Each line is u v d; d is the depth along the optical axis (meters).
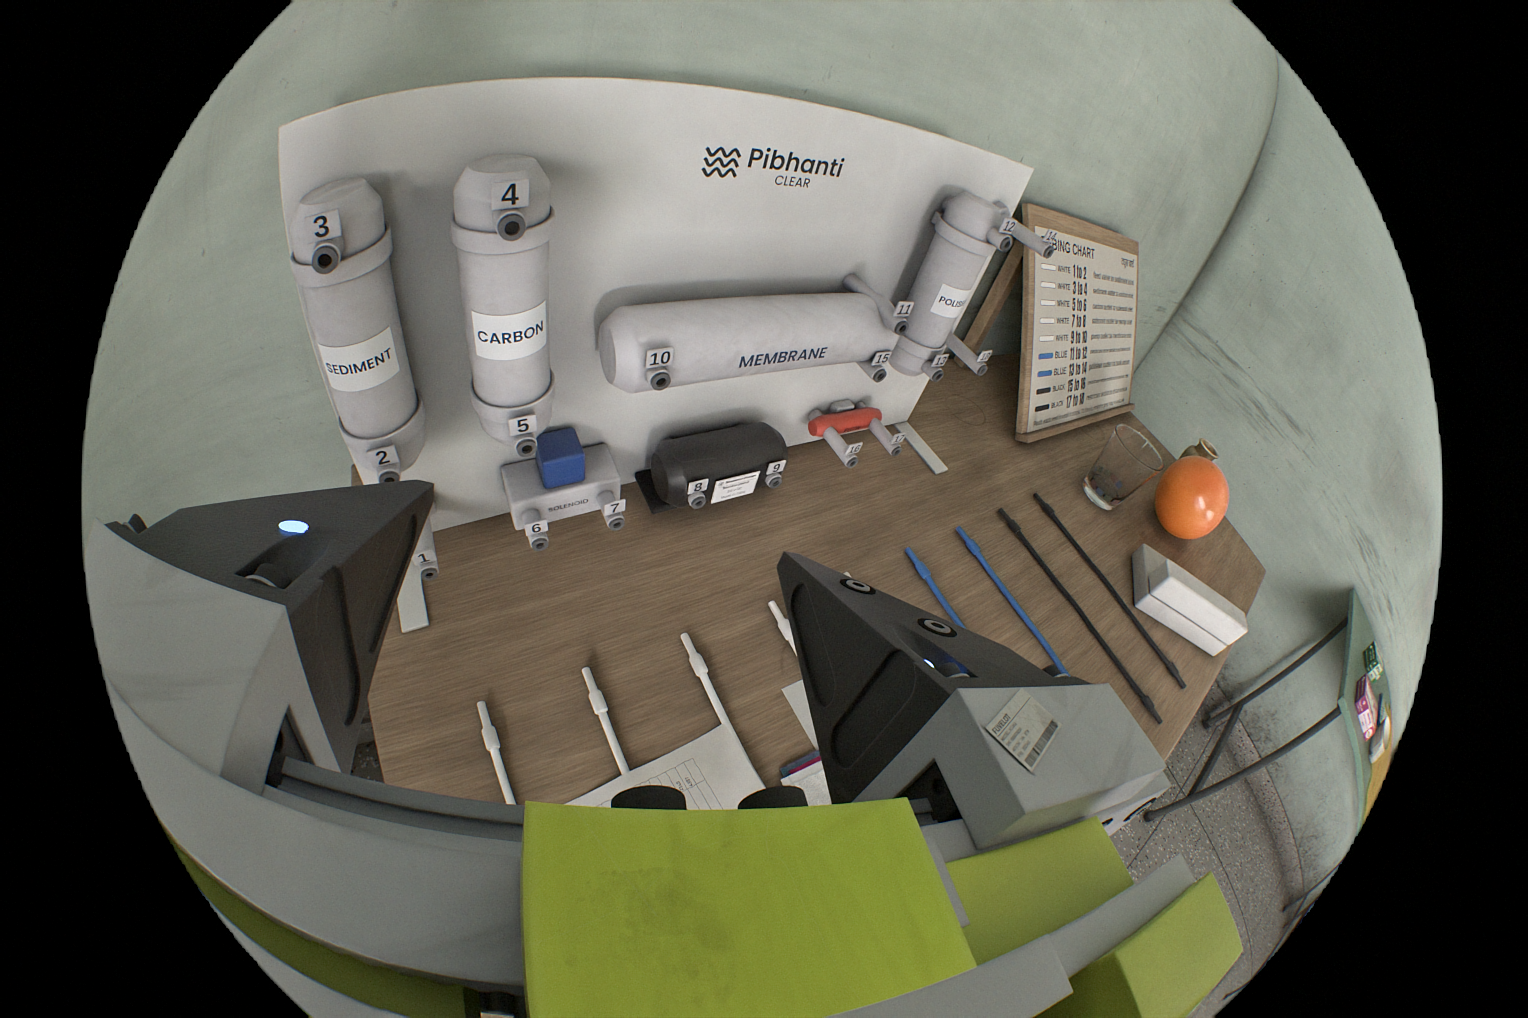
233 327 0.296
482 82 0.204
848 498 0.583
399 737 0.316
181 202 0.171
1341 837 0.670
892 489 0.610
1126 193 0.763
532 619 0.407
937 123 0.509
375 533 0.066
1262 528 1.227
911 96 0.468
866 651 0.090
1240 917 0.875
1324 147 0.564
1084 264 0.724
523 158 0.229
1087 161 0.656
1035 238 0.431
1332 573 0.995
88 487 0.184
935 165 0.390
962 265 0.422
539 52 0.295
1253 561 0.746
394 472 0.277
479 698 0.354
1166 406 1.461
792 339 0.384
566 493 0.417
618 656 0.407
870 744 0.083
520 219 0.213
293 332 0.342
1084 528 0.658
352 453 0.326
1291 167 0.775
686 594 0.459
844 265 0.437
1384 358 0.681
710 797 0.352
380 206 0.197
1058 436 0.796
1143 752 0.070
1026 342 0.686
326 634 0.052
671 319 0.338
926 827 0.059
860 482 0.604
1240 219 1.038
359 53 0.213
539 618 0.409
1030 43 0.450
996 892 0.051
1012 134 0.561
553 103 0.234
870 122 0.334
